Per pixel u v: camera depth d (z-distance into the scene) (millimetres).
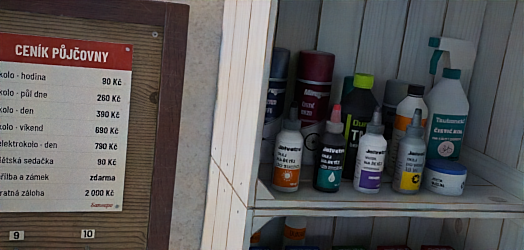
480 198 1089
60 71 1066
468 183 1168
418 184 1062
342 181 1087
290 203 963
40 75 1059
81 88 1082
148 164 1151
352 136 1082
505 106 1209
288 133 980
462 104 1215
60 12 1038
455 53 1197
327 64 1121
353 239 1327
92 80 1084
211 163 1182
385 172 1172
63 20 1050
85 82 1081
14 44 1036
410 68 1264
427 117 1129
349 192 1033
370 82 1082
